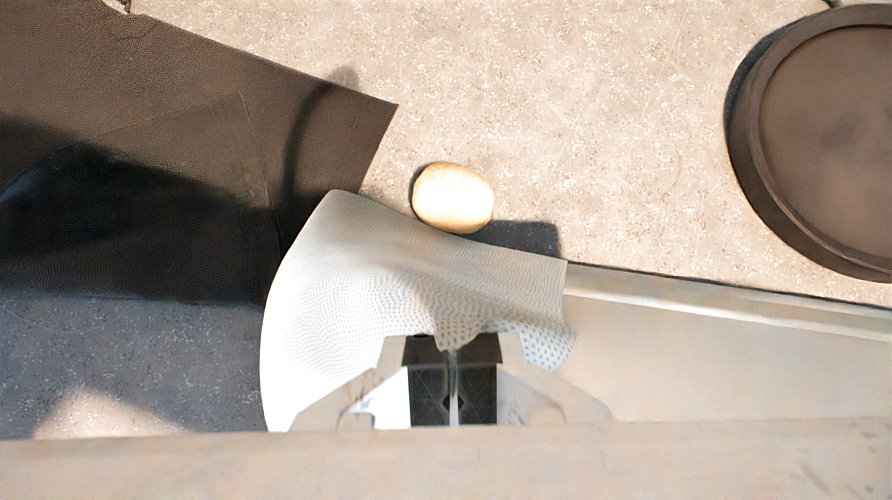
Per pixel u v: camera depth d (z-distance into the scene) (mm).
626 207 326
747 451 62
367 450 64
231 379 306
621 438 65
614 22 356
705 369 302
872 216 306
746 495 56
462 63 351
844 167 313
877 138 317
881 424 67
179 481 60
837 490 56
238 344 311
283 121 340
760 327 307
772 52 324
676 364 303
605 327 308
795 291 313
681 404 298
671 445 64
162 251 313
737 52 349
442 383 103
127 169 330
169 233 320
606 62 349
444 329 114
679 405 298
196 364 308
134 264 307
